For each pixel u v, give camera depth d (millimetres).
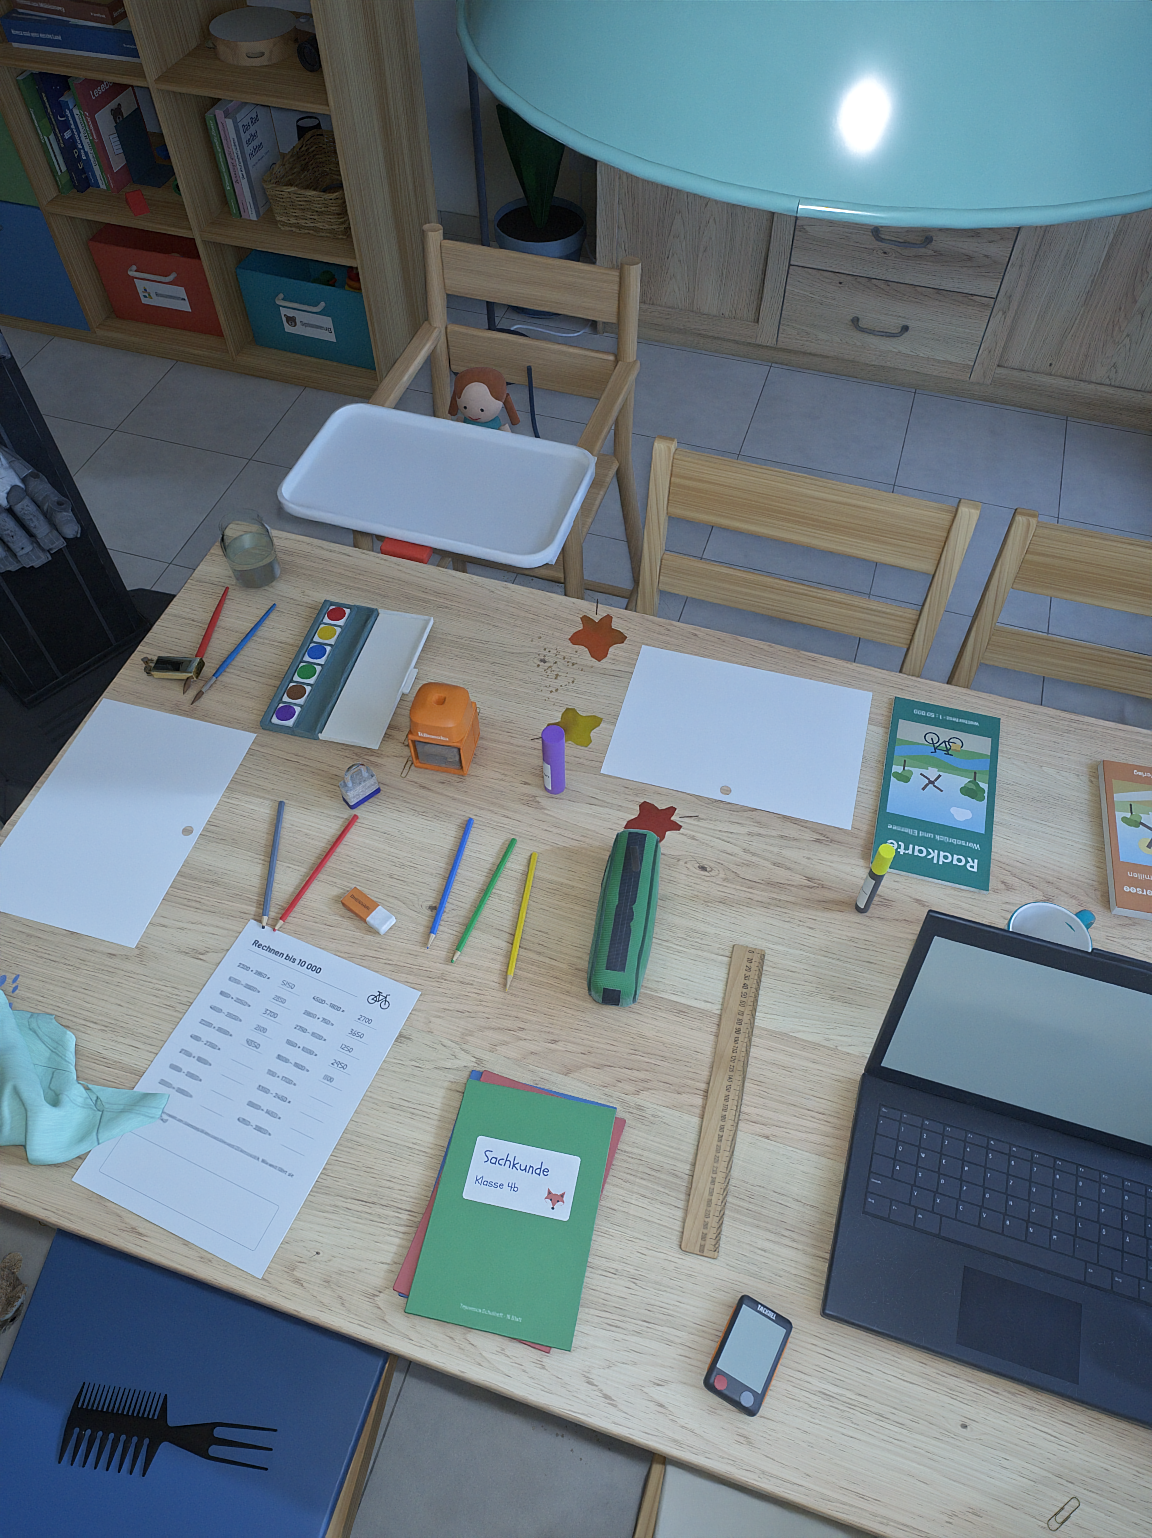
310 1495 1107
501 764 1284
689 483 1462
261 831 1230
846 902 1174
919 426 2841
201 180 2588
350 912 1169
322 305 2738
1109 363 2692
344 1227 981
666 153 351
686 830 1229
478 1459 1506
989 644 1493
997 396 2878
